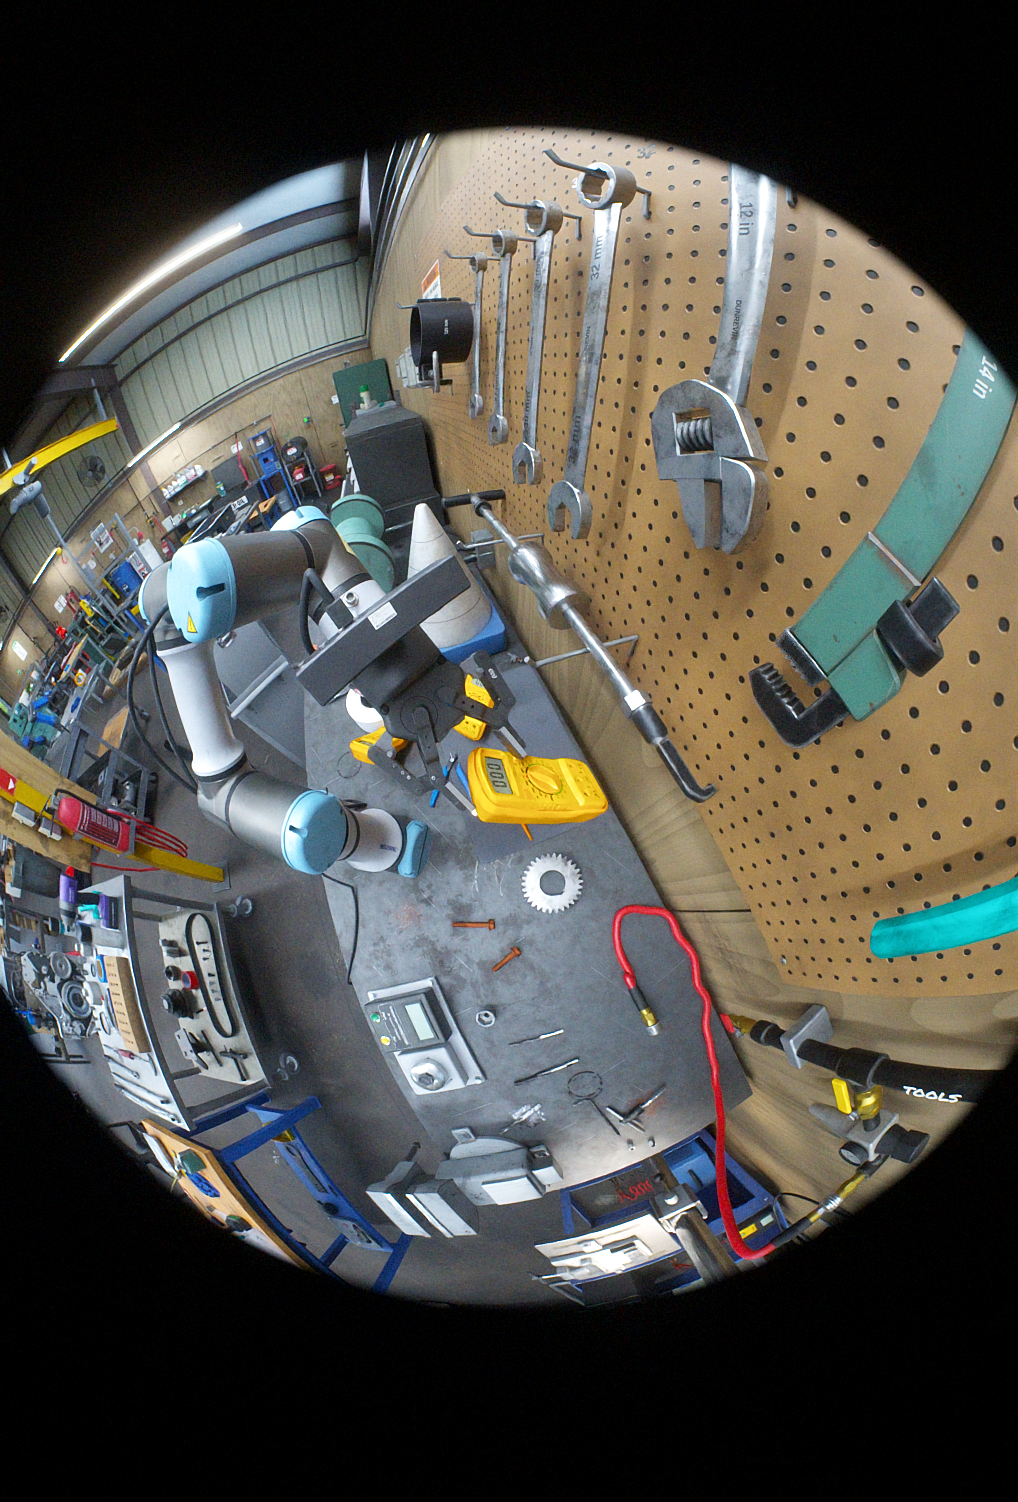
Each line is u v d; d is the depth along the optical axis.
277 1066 0.741
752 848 0.270
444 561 0.191
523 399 0.328
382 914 0.538
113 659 2.473
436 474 1.256
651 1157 0.332
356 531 0.813
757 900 0.272
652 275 0.076
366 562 0.760
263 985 0.997
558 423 0.297
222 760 0.220
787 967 0.226
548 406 0.293
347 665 0.172
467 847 0.612
